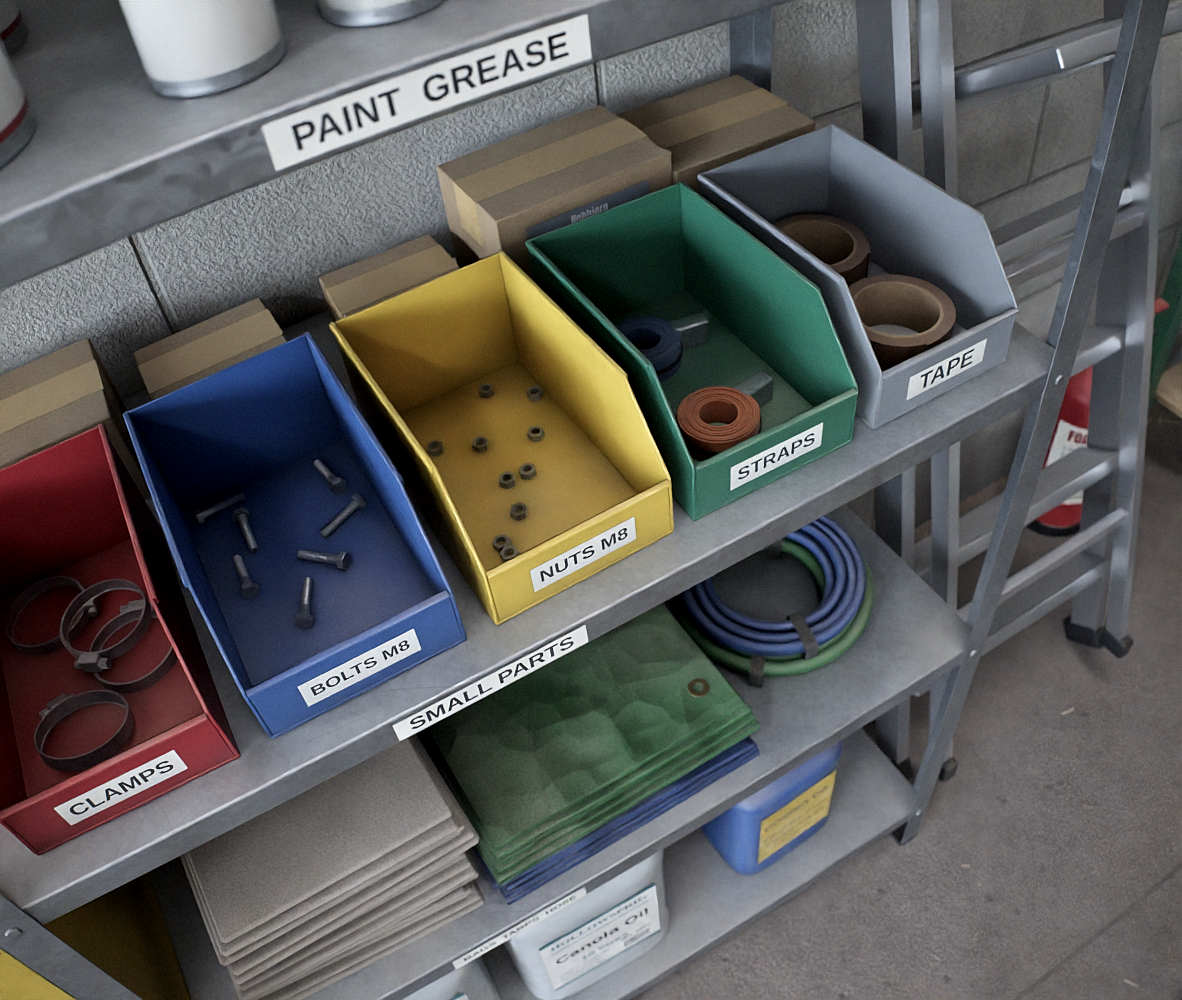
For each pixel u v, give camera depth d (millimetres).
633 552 818
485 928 1075
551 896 1093
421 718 755
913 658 1243
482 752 1099
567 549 772
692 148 1012
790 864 1539
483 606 800
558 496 863
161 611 679
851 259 962
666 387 939
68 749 742
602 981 1450
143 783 695
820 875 1535
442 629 757
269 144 433
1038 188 1588
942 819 1681
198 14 415
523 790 1066
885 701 1211
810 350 867
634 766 1073
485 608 795
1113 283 1408
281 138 434
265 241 1001
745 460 816
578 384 865
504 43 458
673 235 979
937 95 1033
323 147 447
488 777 1079
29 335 932
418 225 1080
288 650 784
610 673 1152
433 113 464
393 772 1016
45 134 440
